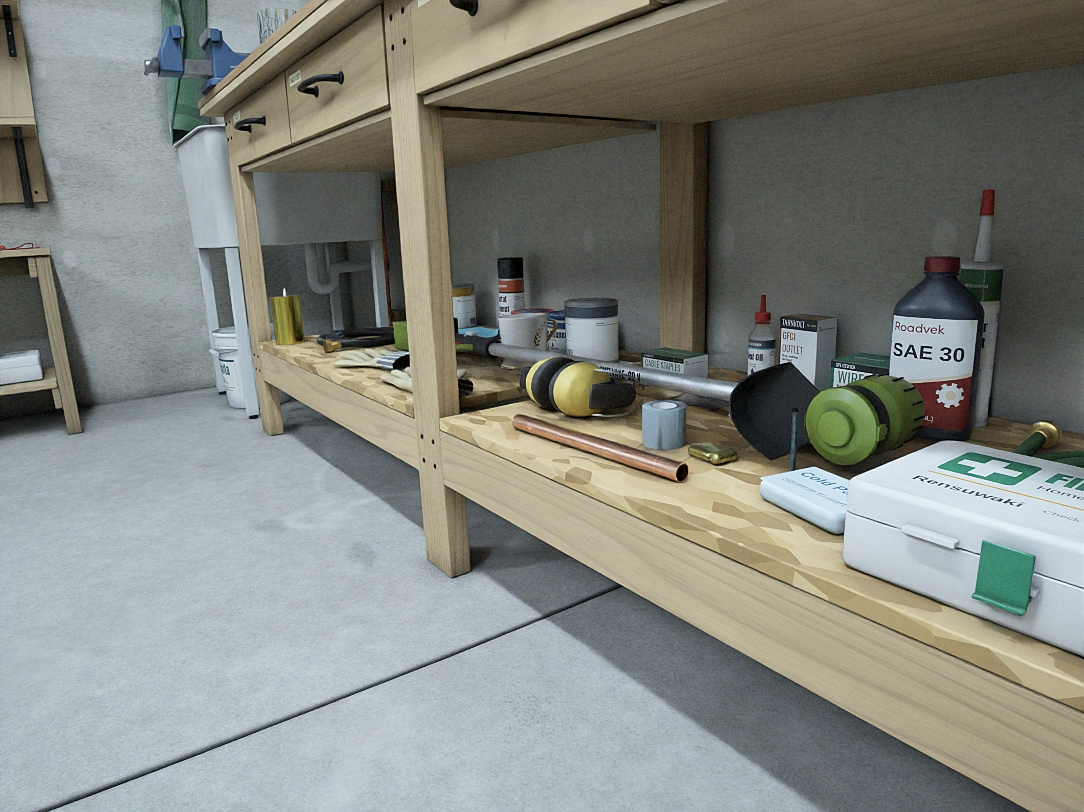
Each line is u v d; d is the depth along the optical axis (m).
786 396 0.843
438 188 1.015
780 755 0.737
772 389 0.857
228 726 0.809
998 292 0.893
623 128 1.304
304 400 1.662
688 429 0.976
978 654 0.465
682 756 0.743
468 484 1.041
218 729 0.804
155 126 2.424
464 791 0.706
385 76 1.033
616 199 1.547
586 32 0.685
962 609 0.499
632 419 1.036
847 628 0.550
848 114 1.084
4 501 1.551
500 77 0.819
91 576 1.187
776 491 0.697
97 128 2.325
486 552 1.239
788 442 0.852
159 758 0.758
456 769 0.736
